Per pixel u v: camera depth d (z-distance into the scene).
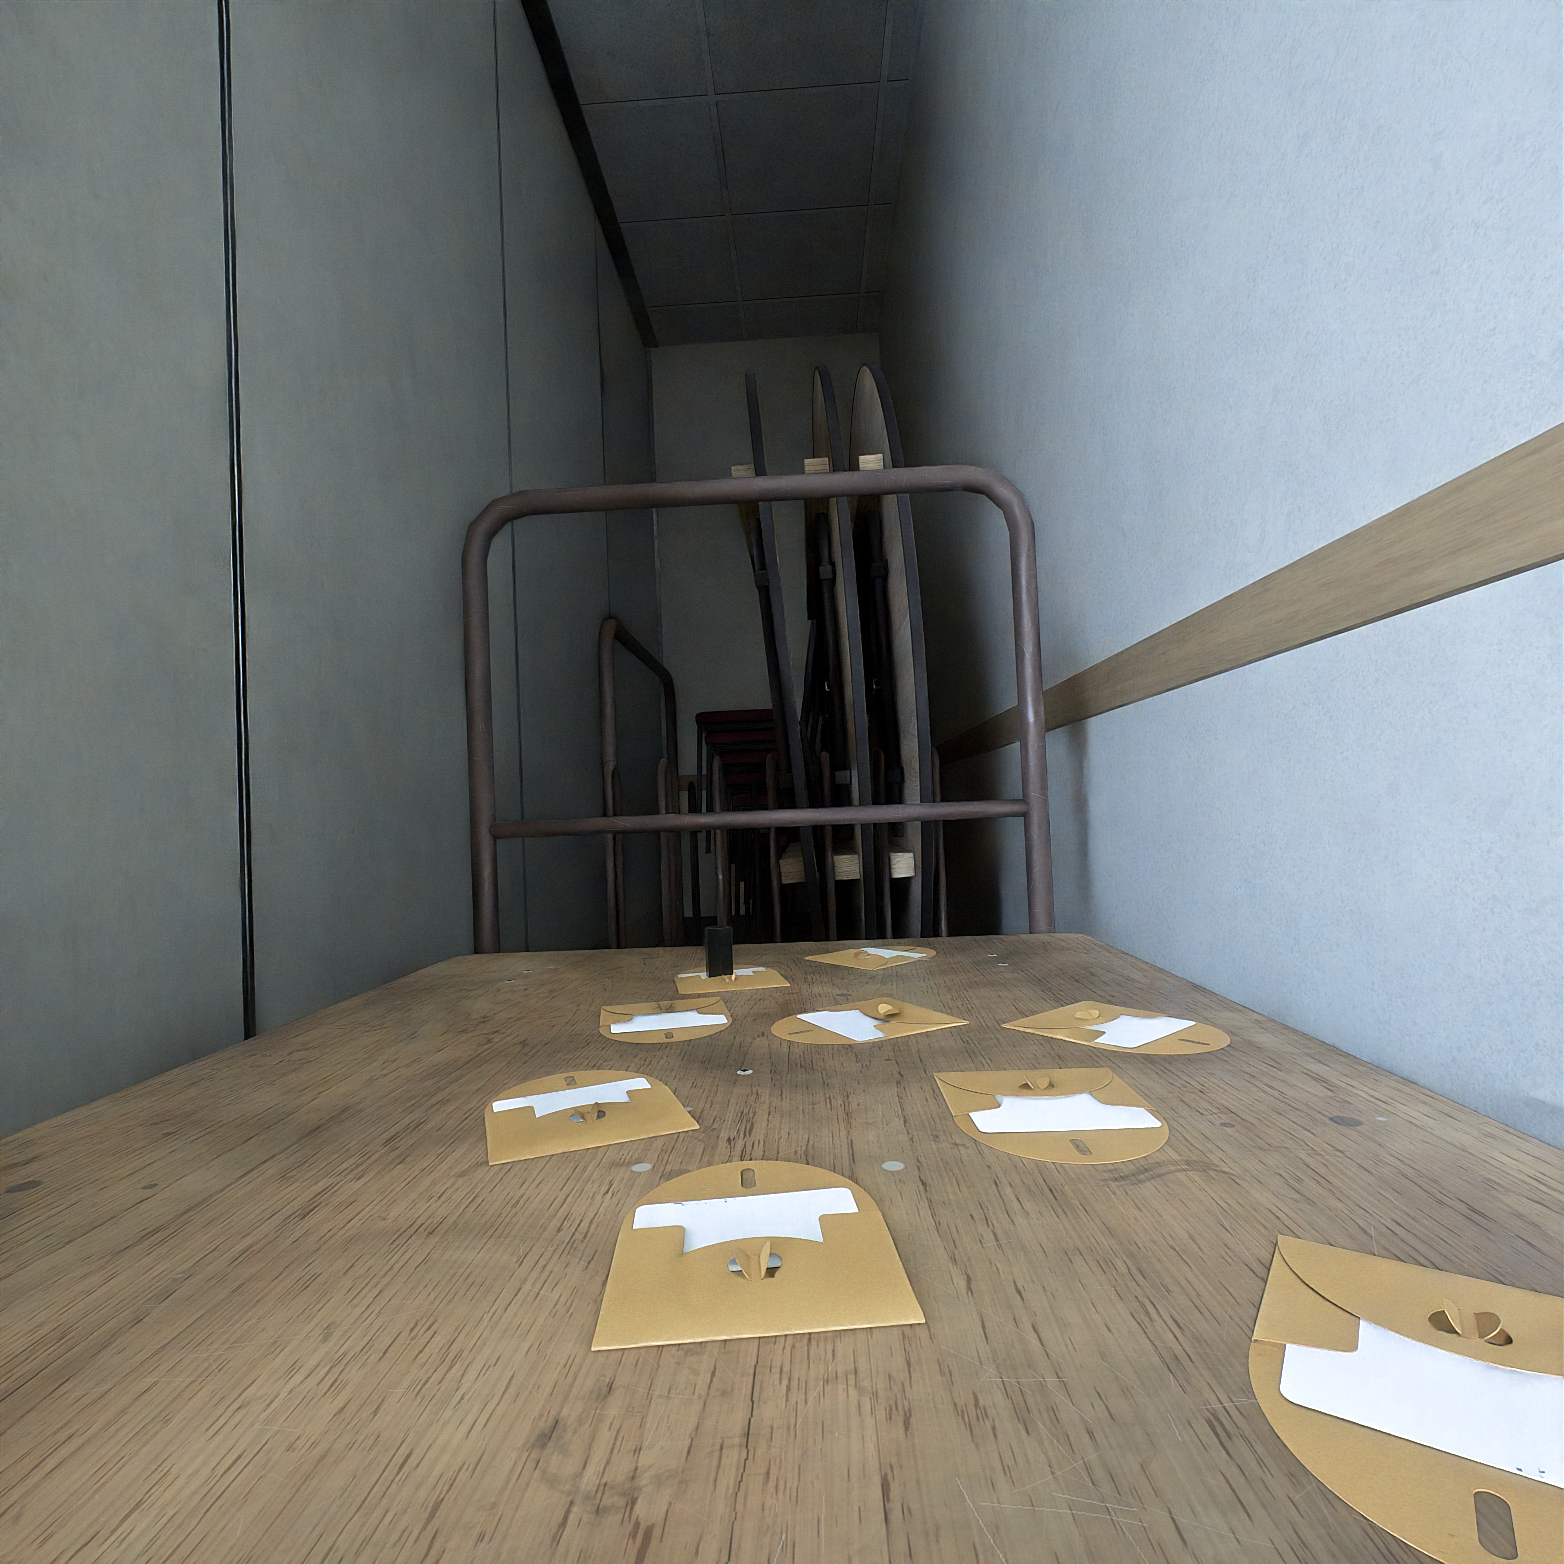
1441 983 0.654
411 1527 0.190
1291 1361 0.231
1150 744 1.190
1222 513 0.960
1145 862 1.226
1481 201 0.585
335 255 1.456
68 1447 0.220
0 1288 0.301
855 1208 0.330
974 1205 0.331
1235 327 0.914
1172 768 1.121
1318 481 0.781
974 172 2.122
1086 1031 0.562
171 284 1.065
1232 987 0.985
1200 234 0.982
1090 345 1.357
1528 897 0.571
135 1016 0.959
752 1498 0.194
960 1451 0.206
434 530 1.804
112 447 0.962
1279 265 0.827
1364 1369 0.226
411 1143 0.422
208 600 1.106
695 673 4.552
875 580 1.649
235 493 1.172
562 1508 0.194
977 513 2.264
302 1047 0.620
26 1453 0.218
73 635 0.899
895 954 0.899
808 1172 0.367
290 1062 0.581
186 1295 0.291
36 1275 0.308
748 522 1.753
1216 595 0.982
